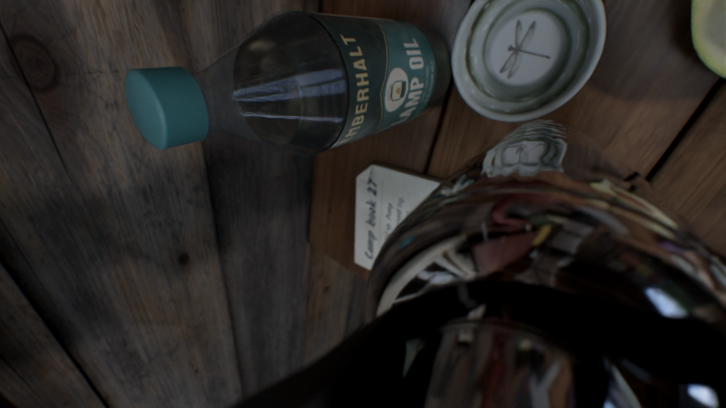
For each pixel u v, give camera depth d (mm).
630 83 206
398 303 78
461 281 66
